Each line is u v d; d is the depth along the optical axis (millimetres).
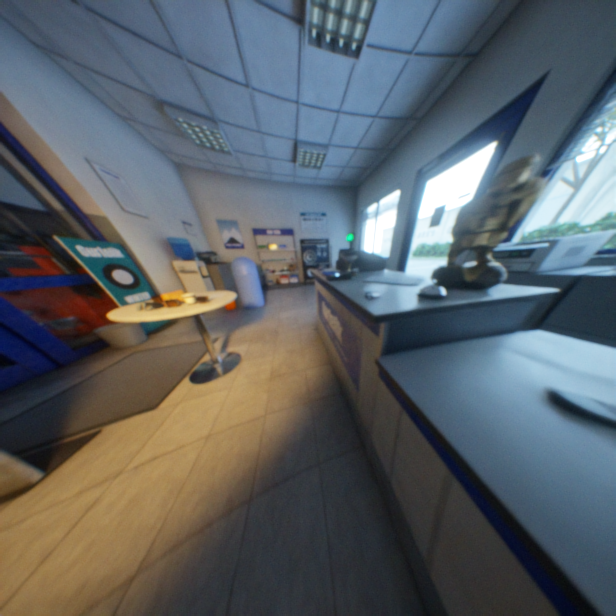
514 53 1841
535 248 1351
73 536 789
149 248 2502
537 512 248
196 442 963
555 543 233
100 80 2334
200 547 689
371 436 711
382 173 3482
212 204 3914
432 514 429
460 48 1991
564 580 223
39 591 718
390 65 1962
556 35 1664
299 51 1800
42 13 1949
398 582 615
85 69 2254
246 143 2844
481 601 367
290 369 1430
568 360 503
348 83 2038
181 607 624
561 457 300
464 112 2129
